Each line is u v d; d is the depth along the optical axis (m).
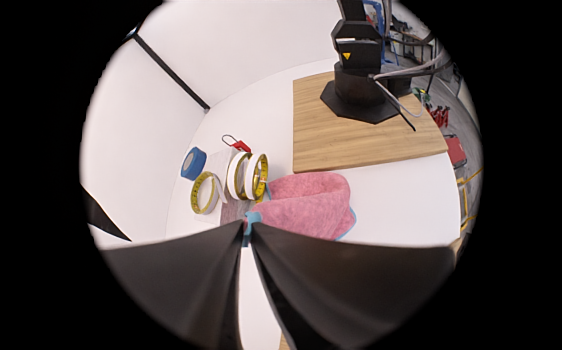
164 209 0.411
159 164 0.423
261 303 0.132
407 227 0.104
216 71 0.498
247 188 0.175
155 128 0.395
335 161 0.192
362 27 0.073
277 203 0.081
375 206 0.148
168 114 0.464
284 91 0.395
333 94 0.252
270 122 0.338
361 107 0.204
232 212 0.190
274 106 0.371
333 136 0.214
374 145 0.171
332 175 0.181
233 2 0.138
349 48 0.127
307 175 0.206
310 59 0.448
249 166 0.175
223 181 0.193
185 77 0.480
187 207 0.349
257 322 0.101
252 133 0.351
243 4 0.162
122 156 0.212
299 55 0.435
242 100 0.518
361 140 0.186
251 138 0.342
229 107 0.552
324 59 0.430
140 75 0.205
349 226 0.146
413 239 0.088
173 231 0.341
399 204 0.128
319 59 0.440
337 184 0.164
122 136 0.204
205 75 0.507
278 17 0.249
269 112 0.366
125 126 0.213
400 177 0.143
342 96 0.224
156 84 0.338
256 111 0.404
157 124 0.404
